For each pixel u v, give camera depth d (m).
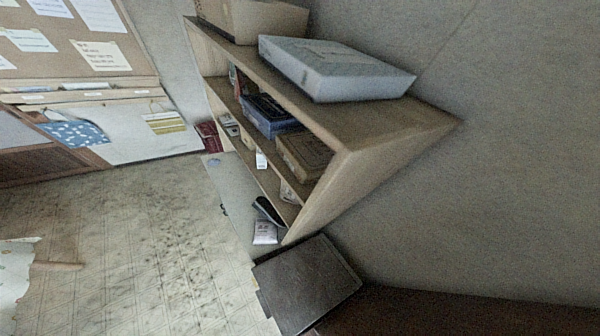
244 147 0.872
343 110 0.273
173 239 1.528
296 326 0.661
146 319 1.166
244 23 0.419
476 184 0.346
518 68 0.250
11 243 0.903
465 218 0.389
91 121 1.471
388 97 0.332
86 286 1.236
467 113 0.314
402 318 0.496
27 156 1.501
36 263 1.030
